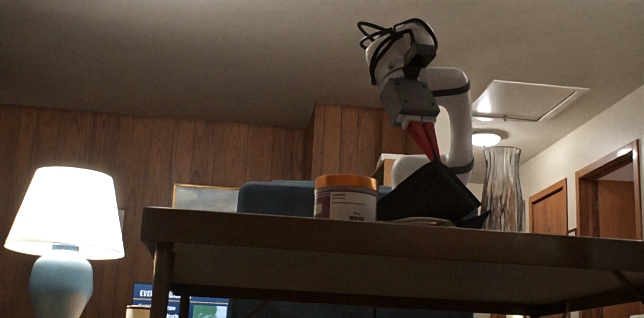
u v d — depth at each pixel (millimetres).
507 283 1586
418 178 1392
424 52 1454
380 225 1109
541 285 1593
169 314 6110
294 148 6850
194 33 5048
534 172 7407
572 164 6599
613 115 5953
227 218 1085
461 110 1764
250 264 1484
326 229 1098
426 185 1377
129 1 4645
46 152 6580
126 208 6538
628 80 5482
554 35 4829
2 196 6456
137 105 6507
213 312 6155
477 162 7727
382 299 1945
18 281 6322
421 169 1402
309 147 6494
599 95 5791
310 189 2362
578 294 1720
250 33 5008
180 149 6725
